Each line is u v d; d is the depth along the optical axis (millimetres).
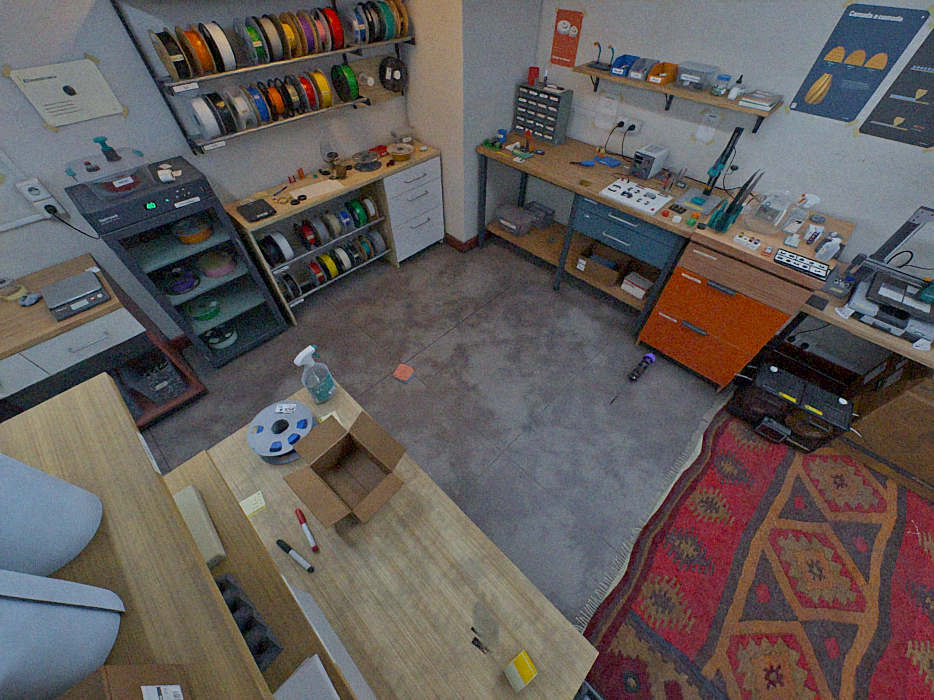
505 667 830
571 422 2289
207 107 1887
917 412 1813
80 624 329
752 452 2164
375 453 1085
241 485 1132
